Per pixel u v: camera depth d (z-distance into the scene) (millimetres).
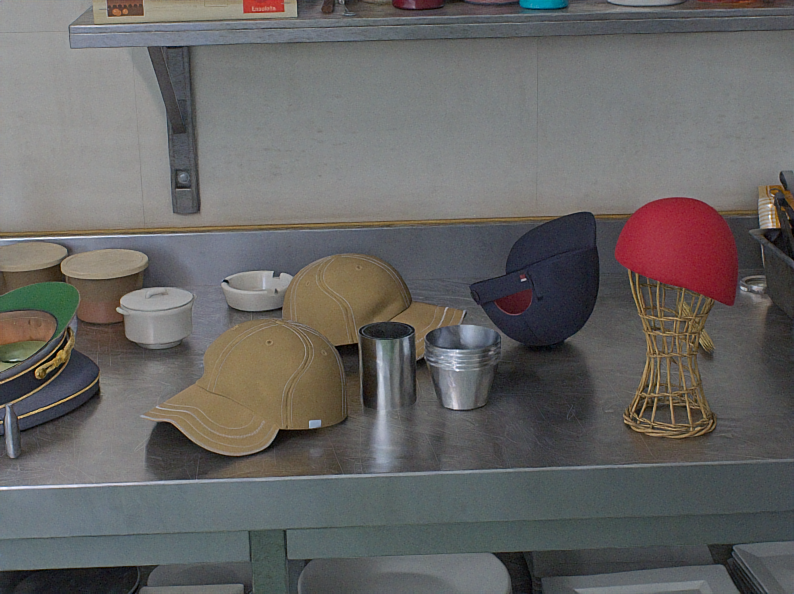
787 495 1744
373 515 1730
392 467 1730
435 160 2368
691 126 2369
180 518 1721
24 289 2025
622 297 2294
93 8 1953
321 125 2344
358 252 2382
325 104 2335
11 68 2299
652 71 2340
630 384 1958
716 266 1725
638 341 2110
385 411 1888
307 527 1731
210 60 2308
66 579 2284
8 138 2330
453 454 1761
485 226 2378
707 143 2378
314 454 1769
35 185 2354
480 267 2397
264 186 2369
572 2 2072
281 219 2386
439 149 2363
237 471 1728
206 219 2381
